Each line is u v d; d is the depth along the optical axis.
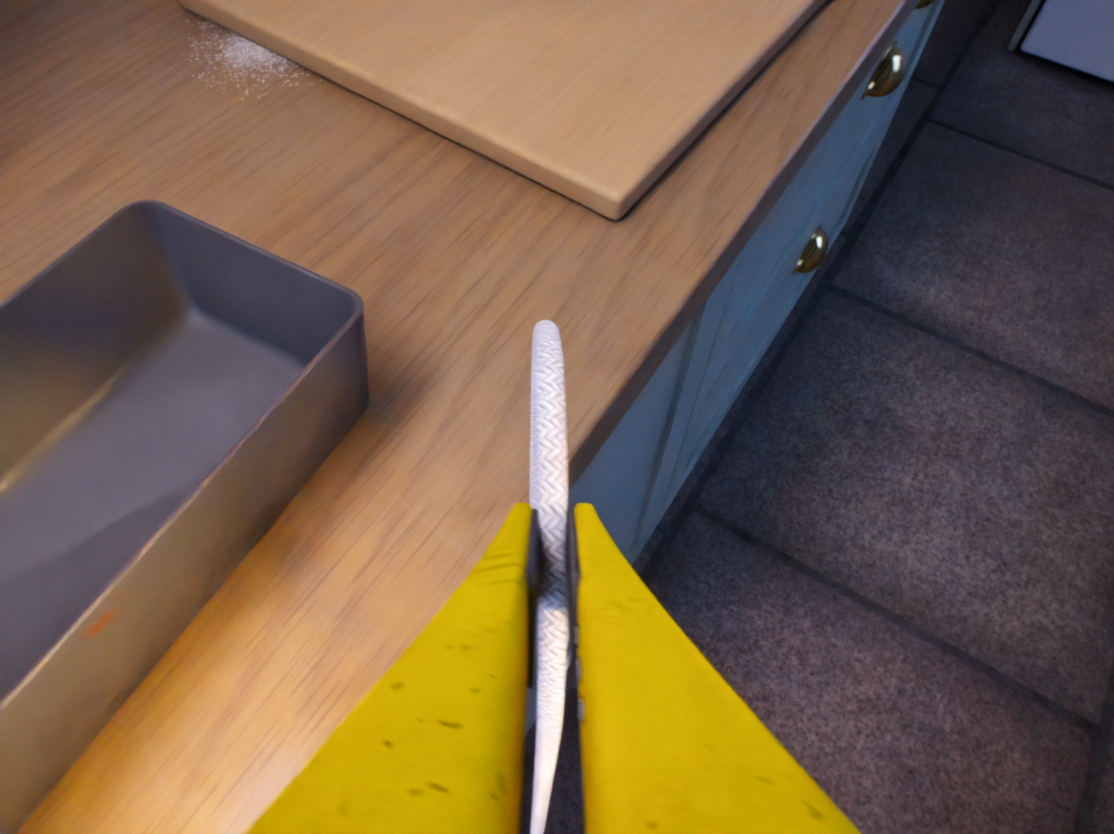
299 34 0.508
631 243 0.444
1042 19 2.045
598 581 0.114
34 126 0.479
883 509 1.388
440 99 0.477
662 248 0.442
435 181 0.466
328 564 0.332
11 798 0.256
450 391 0.383
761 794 0.067
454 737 0.076
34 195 0.446
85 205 0.444
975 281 1.703
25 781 0.259
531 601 0.122
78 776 0.284
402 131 0.490
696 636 1.249
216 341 0.390
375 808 0.065
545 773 0.210
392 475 0.357
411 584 0.329
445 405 0.379
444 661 0.090
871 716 1.192
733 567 1.316
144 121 0.486
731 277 0.729
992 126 2.006
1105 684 1.234
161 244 0.365
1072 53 2.062
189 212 0.444
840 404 1.509
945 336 1.617
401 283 0.421
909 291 1.679
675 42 0.520
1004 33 2.246
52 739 0.261
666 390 0.761
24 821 0.270
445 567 0.333
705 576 1.306
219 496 0.284
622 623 0.101
